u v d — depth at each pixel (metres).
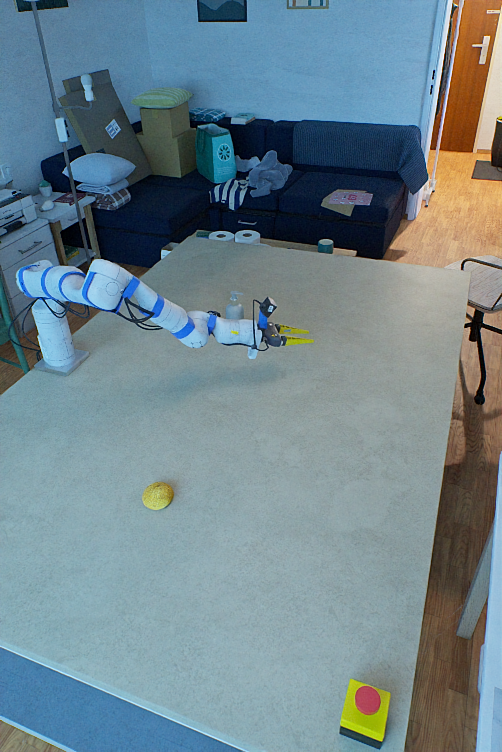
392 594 1.107
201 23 4.471
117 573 1.165
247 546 1.209
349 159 4.296
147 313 1.385
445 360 1.751
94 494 1.344
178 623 1.071
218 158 4.122
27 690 1.465
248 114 4.601
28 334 3.372
